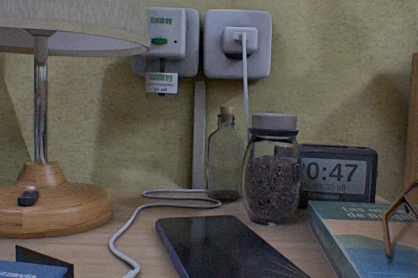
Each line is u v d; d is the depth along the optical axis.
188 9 0.502
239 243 0.300
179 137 0.556
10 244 0.308
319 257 0.302
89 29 0.295
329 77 0.551
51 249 0.301
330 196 0.429
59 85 0.548
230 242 0.302
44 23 0.279
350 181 0.423
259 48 0.507
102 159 0.557
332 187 0.428
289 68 0.549
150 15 0.460
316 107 0.554
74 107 0.551
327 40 0.546
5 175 0.558
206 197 0.482
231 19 0.503
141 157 0.558
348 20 0.544
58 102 0.550
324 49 0.547
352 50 0.548
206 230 0.329
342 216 0.332
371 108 0.555
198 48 0.509
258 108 0.553
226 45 0.472
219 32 0.504
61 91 0.548
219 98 0.552
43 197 0.344
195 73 0.512
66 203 0.340
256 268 0.256
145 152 0.557
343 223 0.312
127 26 0.325
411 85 0.532
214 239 0.308
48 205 0.332
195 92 0.541
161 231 0.327
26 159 0.556
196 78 0.549
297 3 0.541
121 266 0.275
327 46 0.547
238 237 0.314
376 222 0.317
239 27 0.472
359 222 0.316
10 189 0.359
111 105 0.551
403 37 0.547
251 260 0.268
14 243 0.310
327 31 0.545
